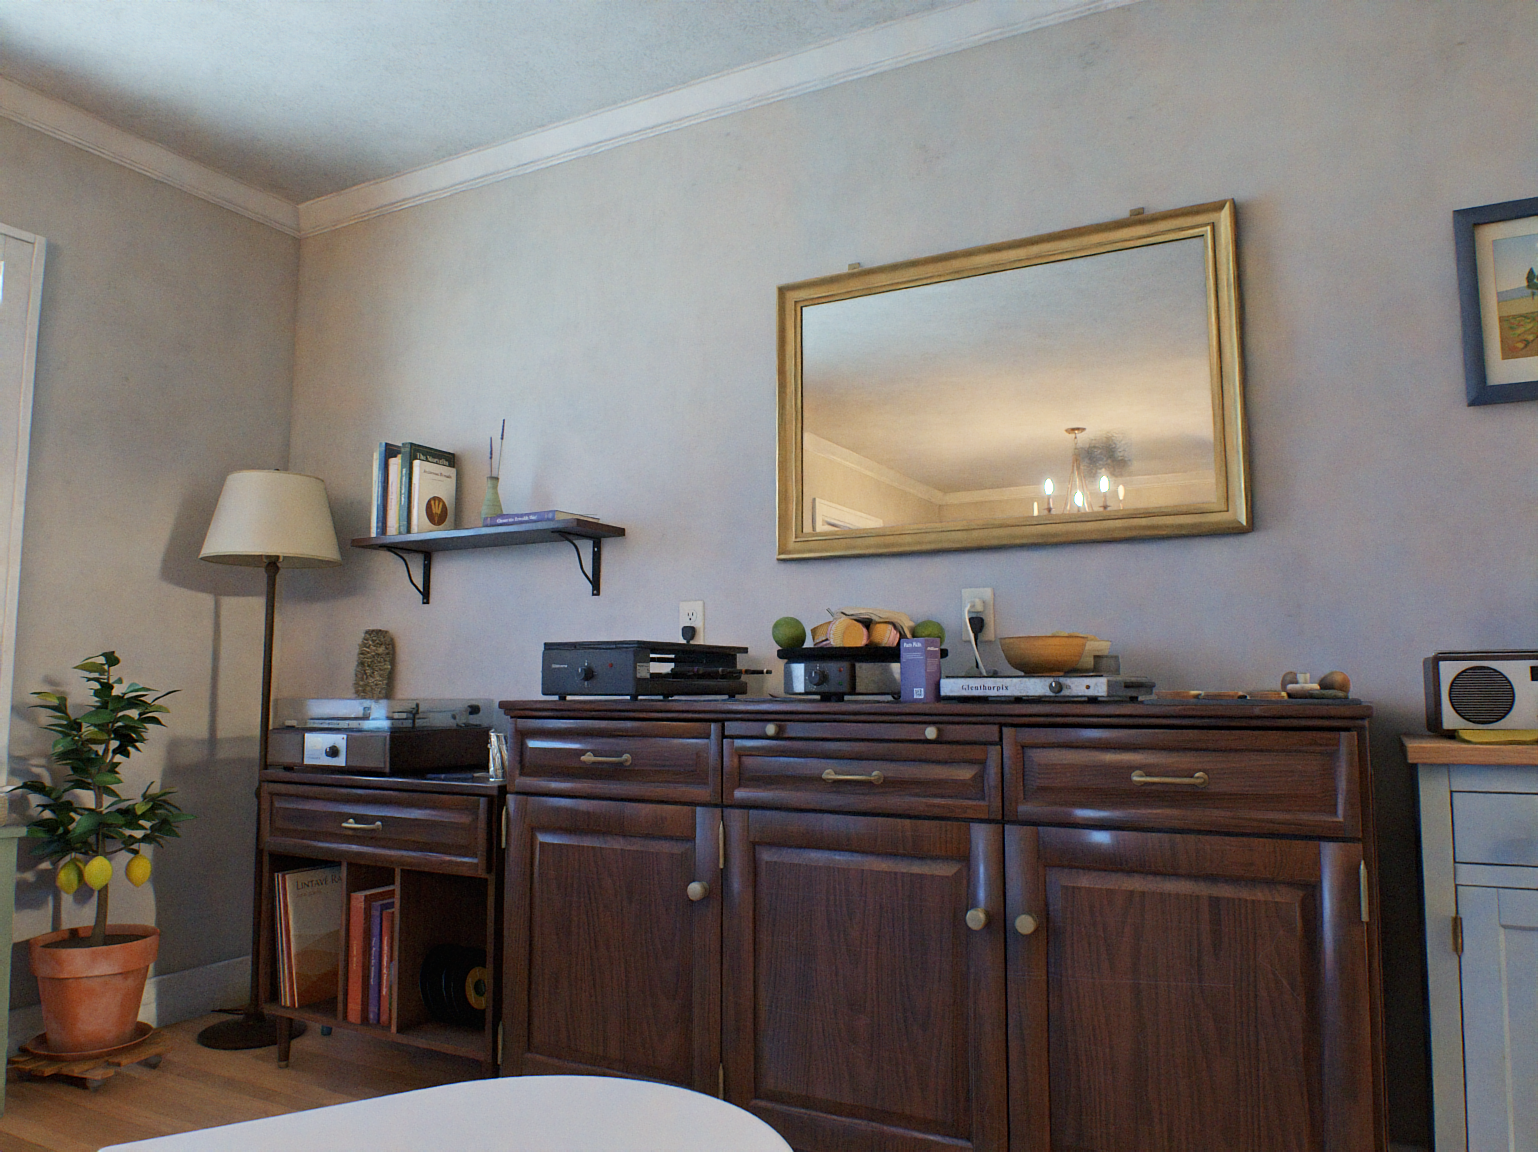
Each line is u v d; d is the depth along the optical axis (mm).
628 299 2879
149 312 3074
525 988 2188
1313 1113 1522
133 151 3016
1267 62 2172
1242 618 2102
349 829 2542
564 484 2922
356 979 2525
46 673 2781
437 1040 2392
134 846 2959
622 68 2702
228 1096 2466
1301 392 2089
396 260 3315
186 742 3110
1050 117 2377
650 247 2861
